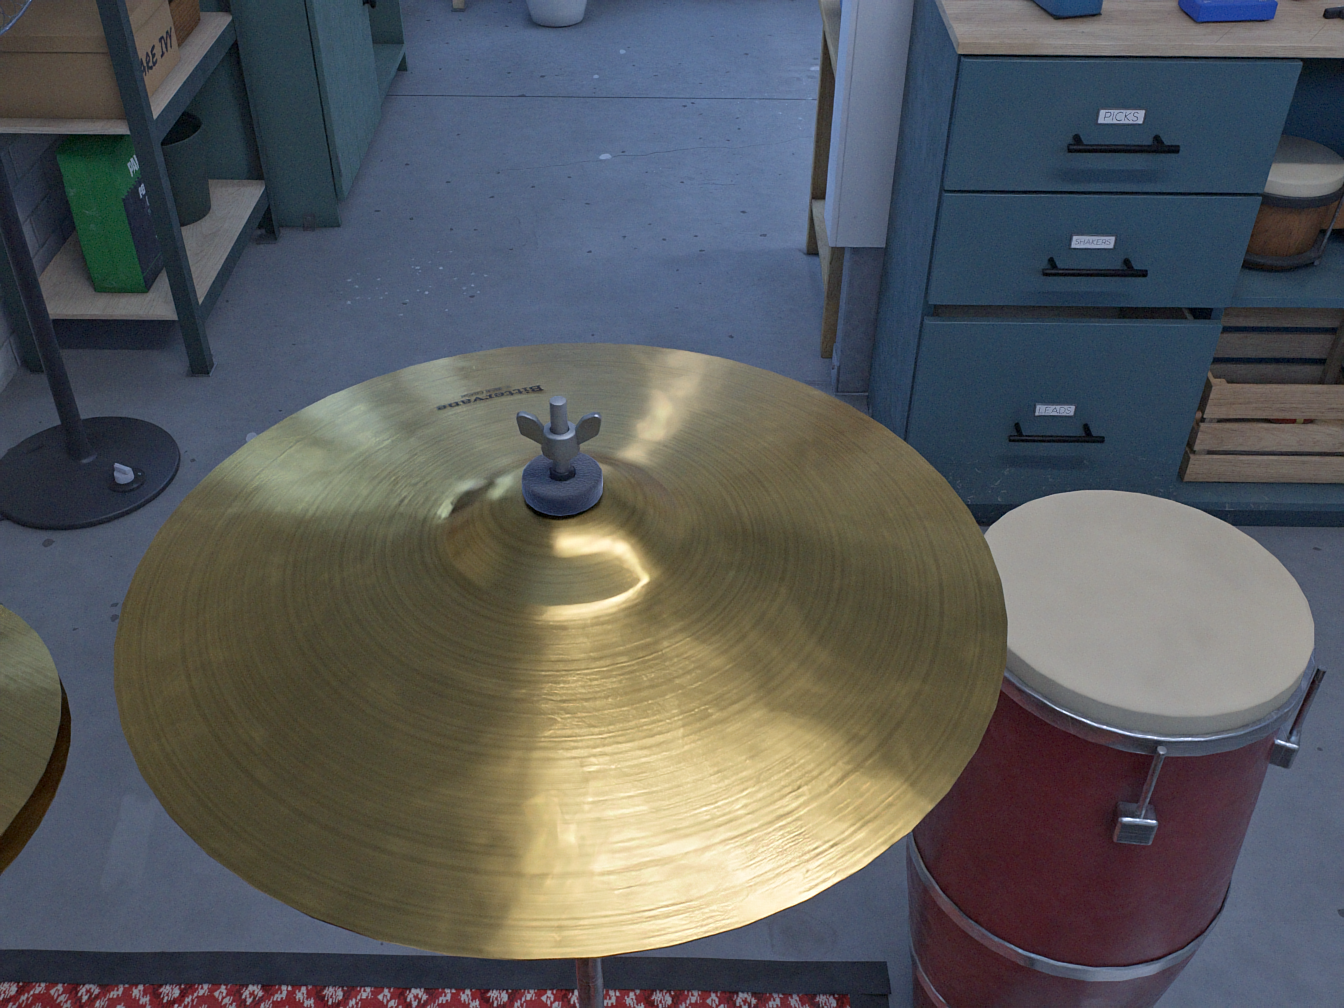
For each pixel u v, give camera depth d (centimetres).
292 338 281.4
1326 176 202.5
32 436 251.0
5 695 84.2
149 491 238.7
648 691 54.5
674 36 419.3
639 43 414.5
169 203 247.7
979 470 221.9
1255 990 165.6
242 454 70.1
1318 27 182.9
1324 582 223.8
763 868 50.0
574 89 386.0
